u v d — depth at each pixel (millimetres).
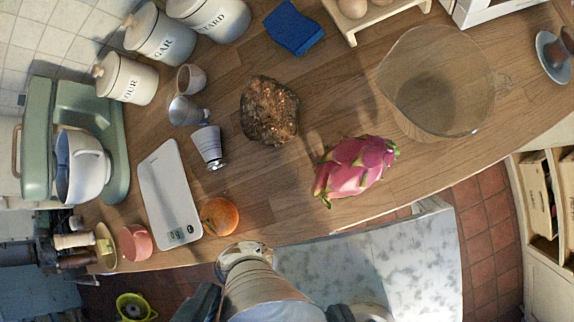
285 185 396
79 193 440
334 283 455
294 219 387
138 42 386
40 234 1108
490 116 269
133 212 571
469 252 939
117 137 565
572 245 327
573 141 301
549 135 342
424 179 310
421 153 314
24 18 248
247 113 389
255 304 88
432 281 373
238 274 124
